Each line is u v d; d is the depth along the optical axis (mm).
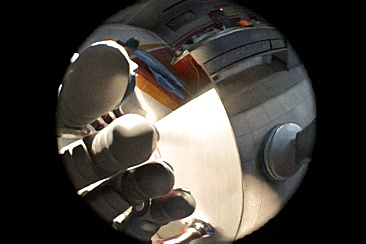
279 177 174
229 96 1152
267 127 599
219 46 505
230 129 116
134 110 402
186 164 139
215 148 119
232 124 951
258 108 755
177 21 1592
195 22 1667
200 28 2010
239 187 64
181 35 2442
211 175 100
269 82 675
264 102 705
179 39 2659
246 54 523
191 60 1176
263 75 773
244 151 705
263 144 502
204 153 127
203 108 175
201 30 2123
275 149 317
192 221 53
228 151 103
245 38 323
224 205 58
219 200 68
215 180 92
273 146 342
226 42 446
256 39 261
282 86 476
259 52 415
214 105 158
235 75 1218
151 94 567
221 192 75
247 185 476
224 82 1343
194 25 1856
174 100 814
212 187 88
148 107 501
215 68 778
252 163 575
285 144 252
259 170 475
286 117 407
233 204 52
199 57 642
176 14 1132
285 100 437
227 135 115
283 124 317
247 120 823
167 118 260
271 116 590
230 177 81
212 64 735
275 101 573
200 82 1614
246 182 505
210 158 116
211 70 806
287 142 239
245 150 702
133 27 558
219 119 137
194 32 2270
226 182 80
